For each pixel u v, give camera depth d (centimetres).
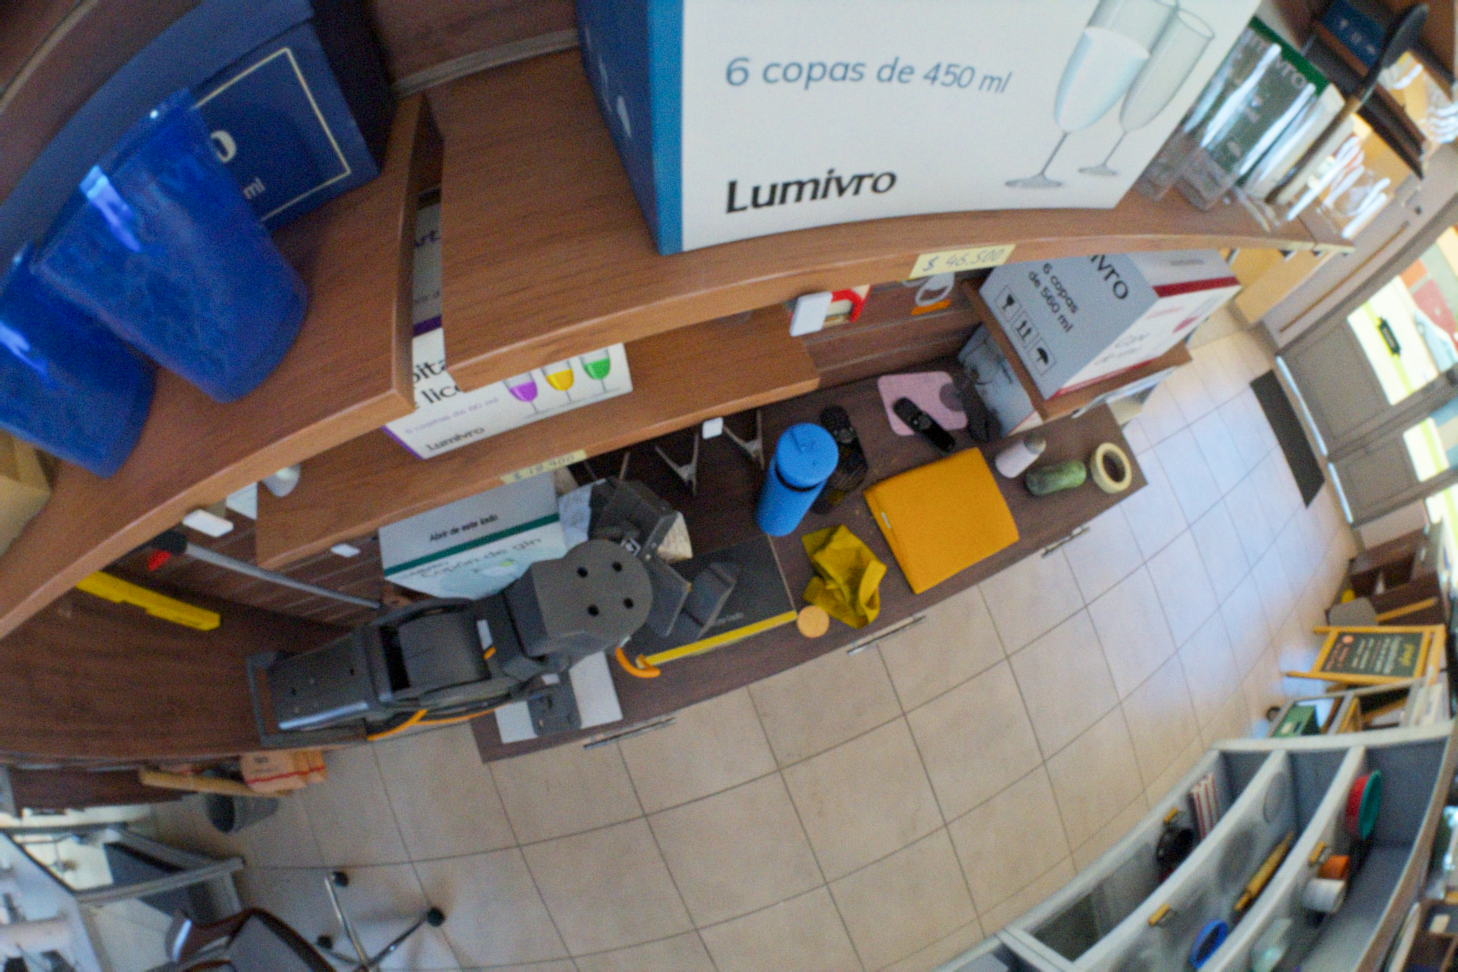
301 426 14.0
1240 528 165.8
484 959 94.0
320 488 31.7
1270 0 17.9
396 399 15.2
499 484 34.7
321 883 93.0
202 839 84.8
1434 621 74.5
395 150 19.6
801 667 136.7
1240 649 144.3
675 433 85.1
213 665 59.3
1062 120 15.2
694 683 70.7
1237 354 210.7
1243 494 173.0
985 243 19.5
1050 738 131.4
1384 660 89.0
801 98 12.5
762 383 37.6
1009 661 140.4
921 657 139.6
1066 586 150.4
